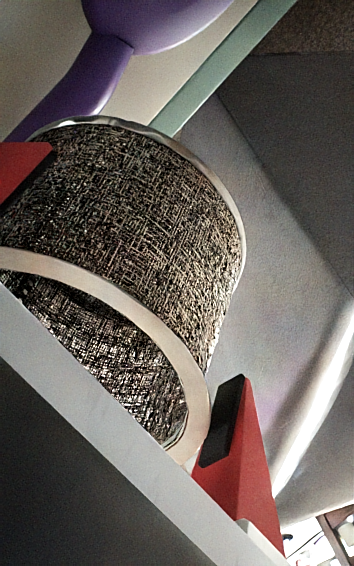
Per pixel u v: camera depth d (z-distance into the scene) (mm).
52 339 110
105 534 78
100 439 109
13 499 70
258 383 1076
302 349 953
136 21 317
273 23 392
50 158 168
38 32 336
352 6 1447
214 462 179
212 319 191
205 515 124
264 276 979
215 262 193
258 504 169
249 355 1074
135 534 81
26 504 71
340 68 1093
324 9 1423
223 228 200
